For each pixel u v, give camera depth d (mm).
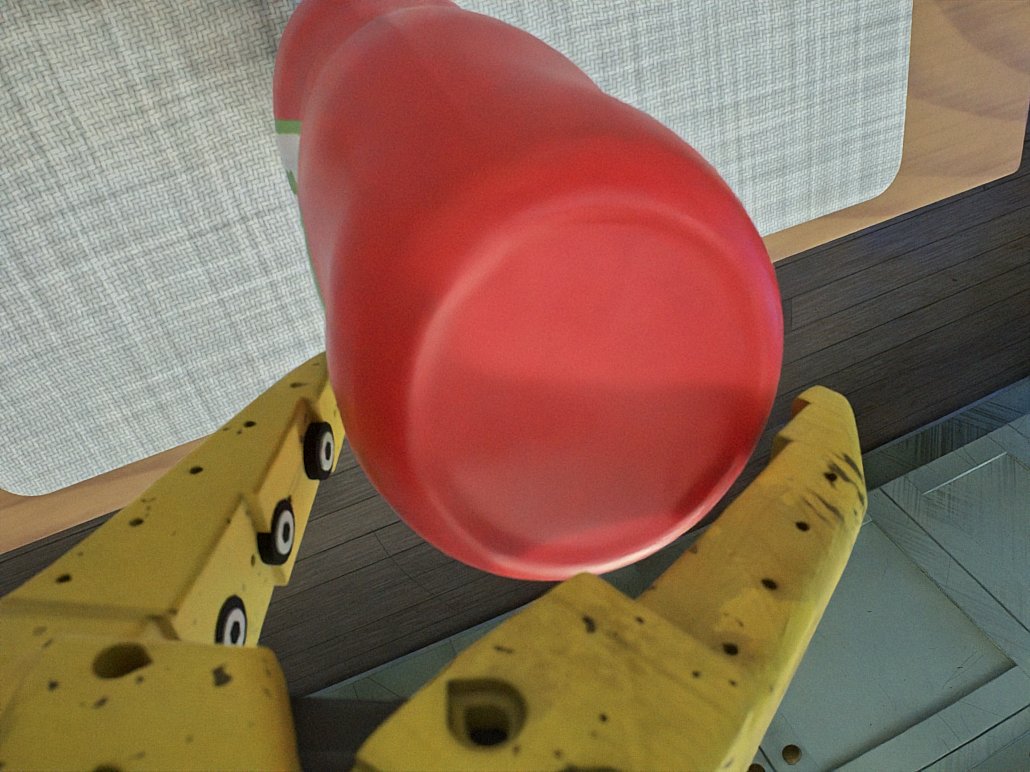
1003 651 1394
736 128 252
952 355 1860
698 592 76
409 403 77
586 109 75
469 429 83
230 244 215
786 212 278
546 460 89
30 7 168
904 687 1390
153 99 188
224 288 221
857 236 1539
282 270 224
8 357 208
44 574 77
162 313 218
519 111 74
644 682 55
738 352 91
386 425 78
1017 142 303
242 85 194
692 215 77
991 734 1278
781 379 1681
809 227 288
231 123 198
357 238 76
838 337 1676
